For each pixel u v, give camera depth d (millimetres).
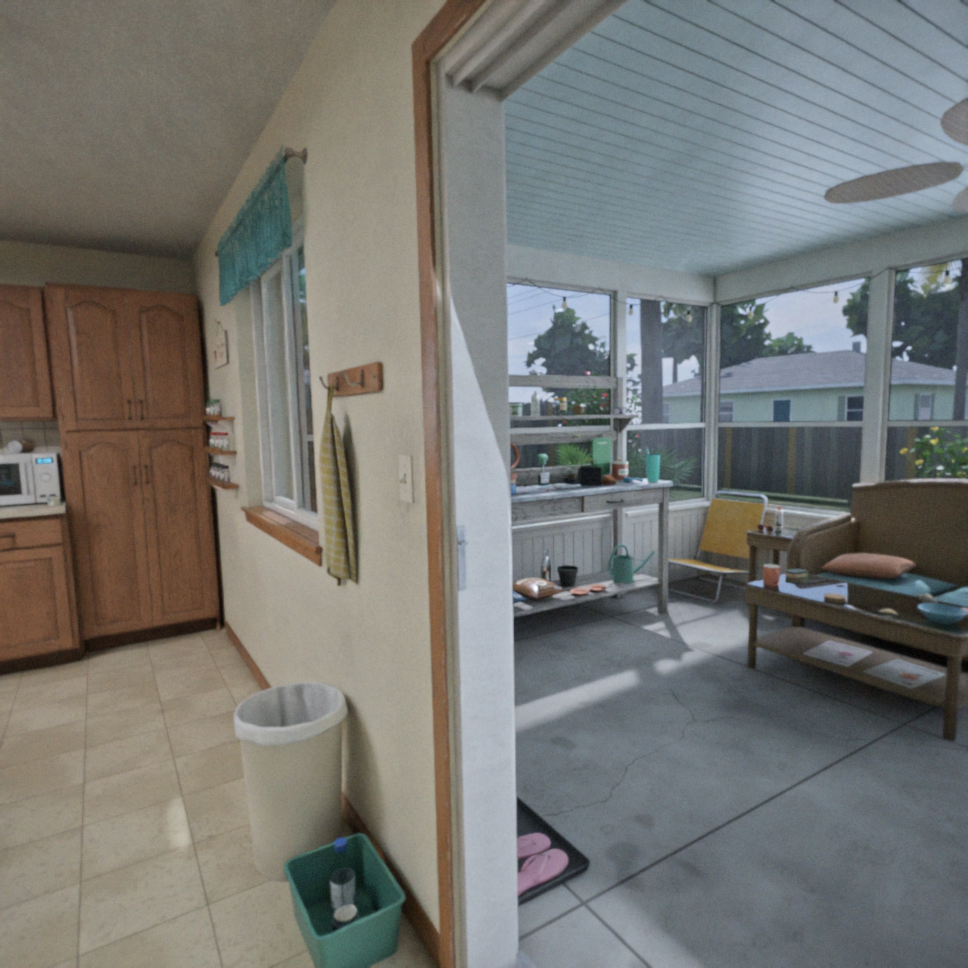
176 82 2008
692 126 2378
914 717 2724
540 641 3747
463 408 1310
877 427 4027
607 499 3855
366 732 1880
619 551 4567
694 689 3047
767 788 2229
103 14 1670
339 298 1789
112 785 2331
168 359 3734
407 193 1372
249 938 1624
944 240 3636
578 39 1086
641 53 1894
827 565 3688
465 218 1275
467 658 1369
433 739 1443
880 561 3514
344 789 2117
